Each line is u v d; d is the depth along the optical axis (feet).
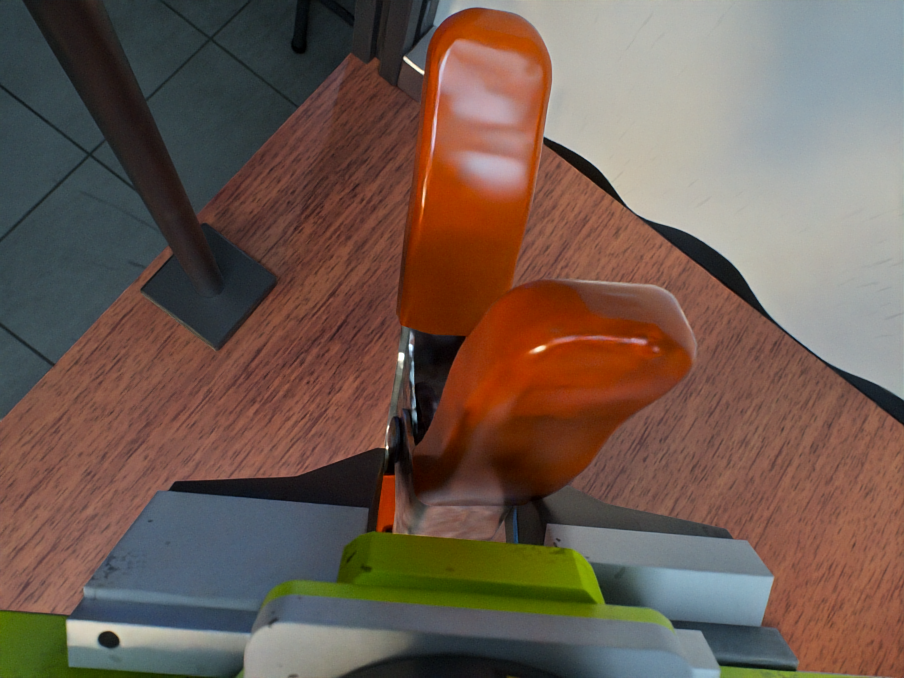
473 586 0.296
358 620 0.274
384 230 1.599
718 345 1.700
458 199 0.532
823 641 1.598
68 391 1.406
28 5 0.577
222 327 1.450
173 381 1.448
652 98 1.436
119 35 4.072
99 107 0.724
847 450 1.708
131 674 0.324
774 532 1.629
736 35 1.194
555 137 1.712
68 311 3.715
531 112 0.518
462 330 0.592
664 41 1.298
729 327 1.715
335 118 1.632
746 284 2.150
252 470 1.441
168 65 4.091
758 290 1.729
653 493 1.593
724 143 1.372
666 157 1.514
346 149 1.622
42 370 3.633
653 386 0.317
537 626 0.281
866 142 1.235
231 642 0.314
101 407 1.412
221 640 0.313
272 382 1.485
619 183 1.704
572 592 0.298
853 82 1.126
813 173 1.363
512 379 0.306
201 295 1.454
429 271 0.564
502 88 0.507
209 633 0.312
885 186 1.286
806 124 1.251
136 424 1.418
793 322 1.699
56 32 0.604
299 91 4.212
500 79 0.505
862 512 1.682
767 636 0.393
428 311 0.579
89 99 0.711
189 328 1.440
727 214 1.607
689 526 0.451
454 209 0.535
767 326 1.736
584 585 0.301
